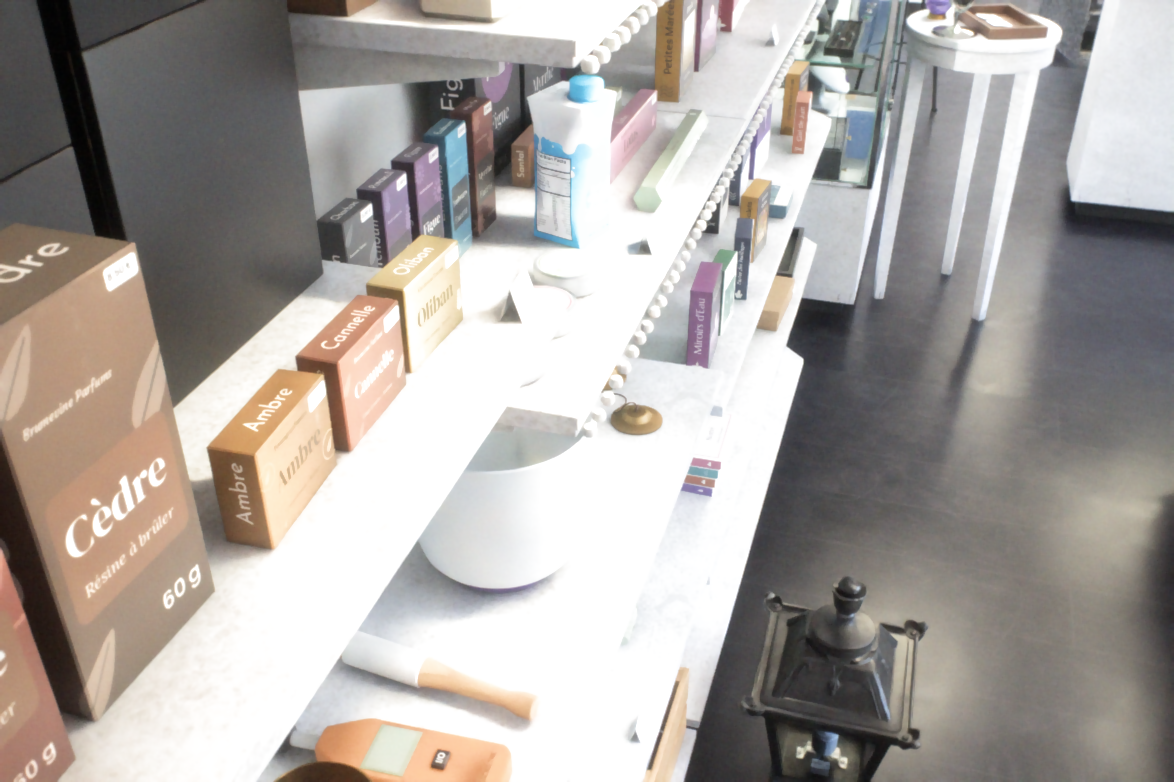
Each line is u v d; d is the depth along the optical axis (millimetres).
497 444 1248
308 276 755
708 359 1640
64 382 397
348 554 531
